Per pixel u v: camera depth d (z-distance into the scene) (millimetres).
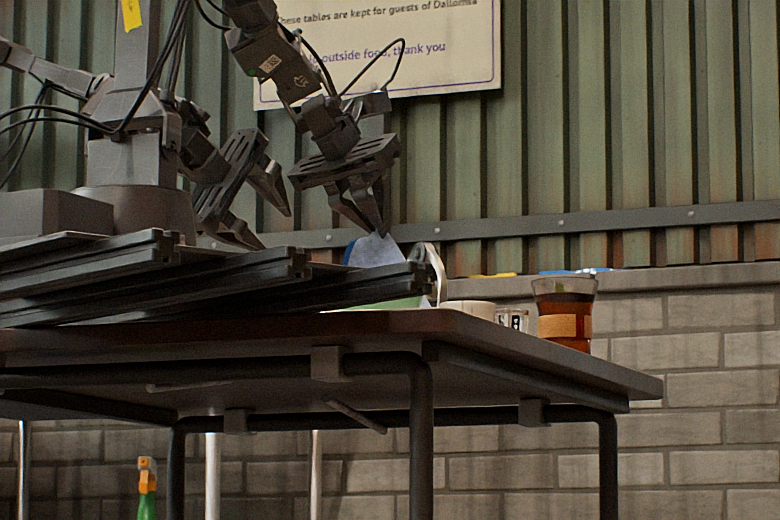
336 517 4486
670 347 4267
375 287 2143
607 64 4528
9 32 5095
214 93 4861
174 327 2312
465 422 2938
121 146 2252
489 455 4382
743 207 4346
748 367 4205
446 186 4638
